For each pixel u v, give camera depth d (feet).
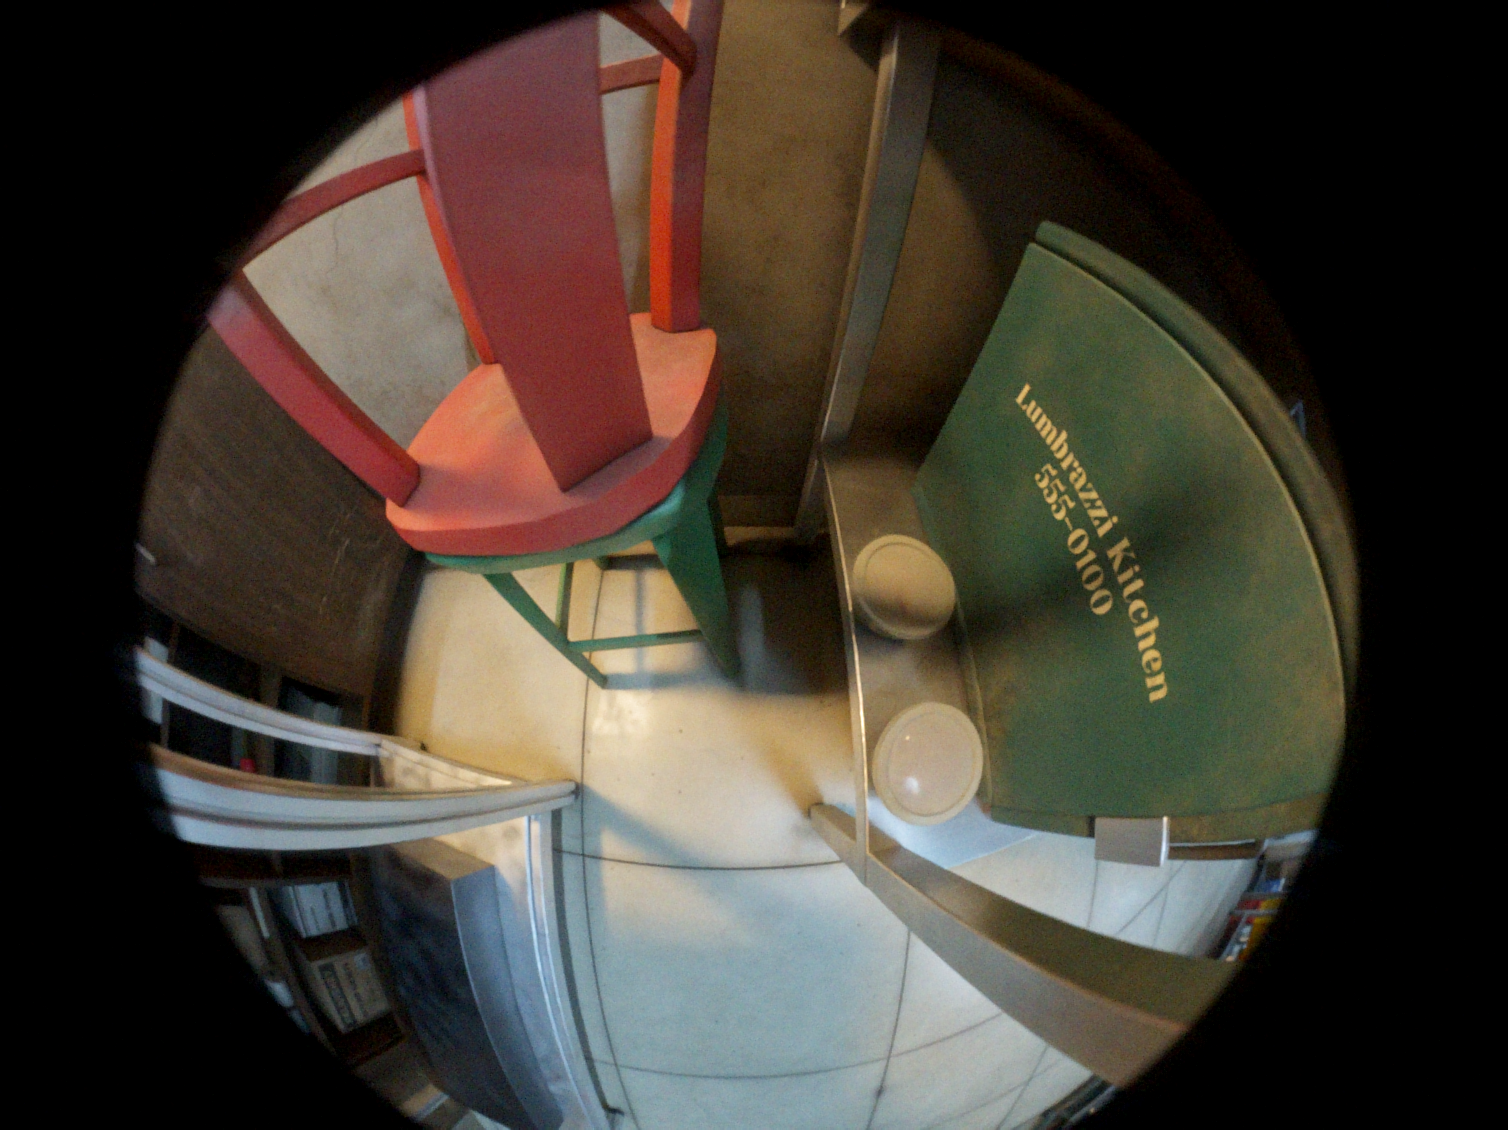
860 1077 0.746
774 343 1.165
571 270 0.221
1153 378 0.224
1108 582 0.446
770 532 2.396
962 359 1.114
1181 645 0.266
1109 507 0.421
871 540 1.223
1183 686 0.252
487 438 0.586
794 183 0.534
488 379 0.709
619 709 1.908
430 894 0.726
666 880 1.523
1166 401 0.216
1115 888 1.154
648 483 0.553
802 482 1.991
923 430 1.549
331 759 1.186
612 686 1.960
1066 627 0.572
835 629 2.128
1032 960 0.176
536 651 2.026
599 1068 0.741
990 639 0.865
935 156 0.325
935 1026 0.933
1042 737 0.621
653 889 1.495
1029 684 0.691
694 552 0.939
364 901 0.571
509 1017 0.595
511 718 1.844
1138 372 0.252
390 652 1.900
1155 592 0.328
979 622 0.919
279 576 0.737
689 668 2.017
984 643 0.894
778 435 1.653
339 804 0.323
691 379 0.639
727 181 0.531
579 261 0.216
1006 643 0.792
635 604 2.169
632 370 0.402
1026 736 0.680
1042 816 0.593
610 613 2.141
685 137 0.254
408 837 0.511
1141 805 0.286
